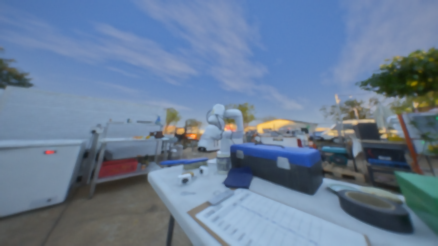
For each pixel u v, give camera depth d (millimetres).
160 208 1169
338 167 2289
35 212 1089
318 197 384
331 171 2143
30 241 806
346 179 1973
